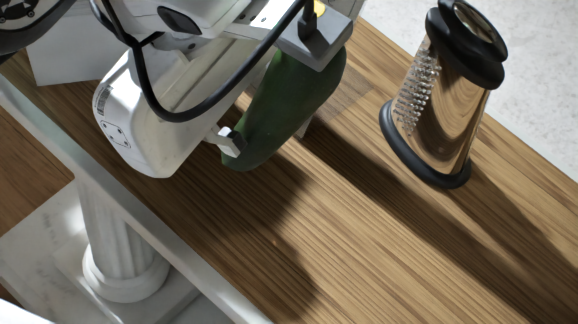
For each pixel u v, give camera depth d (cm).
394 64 113.5
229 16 61.3
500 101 112.9
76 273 168.9
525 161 108.4
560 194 106.7
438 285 100.8
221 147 76.6
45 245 176.8
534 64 115.7
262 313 98.4
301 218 103.5
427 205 105.1
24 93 108.7
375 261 101.6
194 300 173.6
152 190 104.0
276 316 98.2
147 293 164.8
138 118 66.5
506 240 103.7
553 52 116.7
